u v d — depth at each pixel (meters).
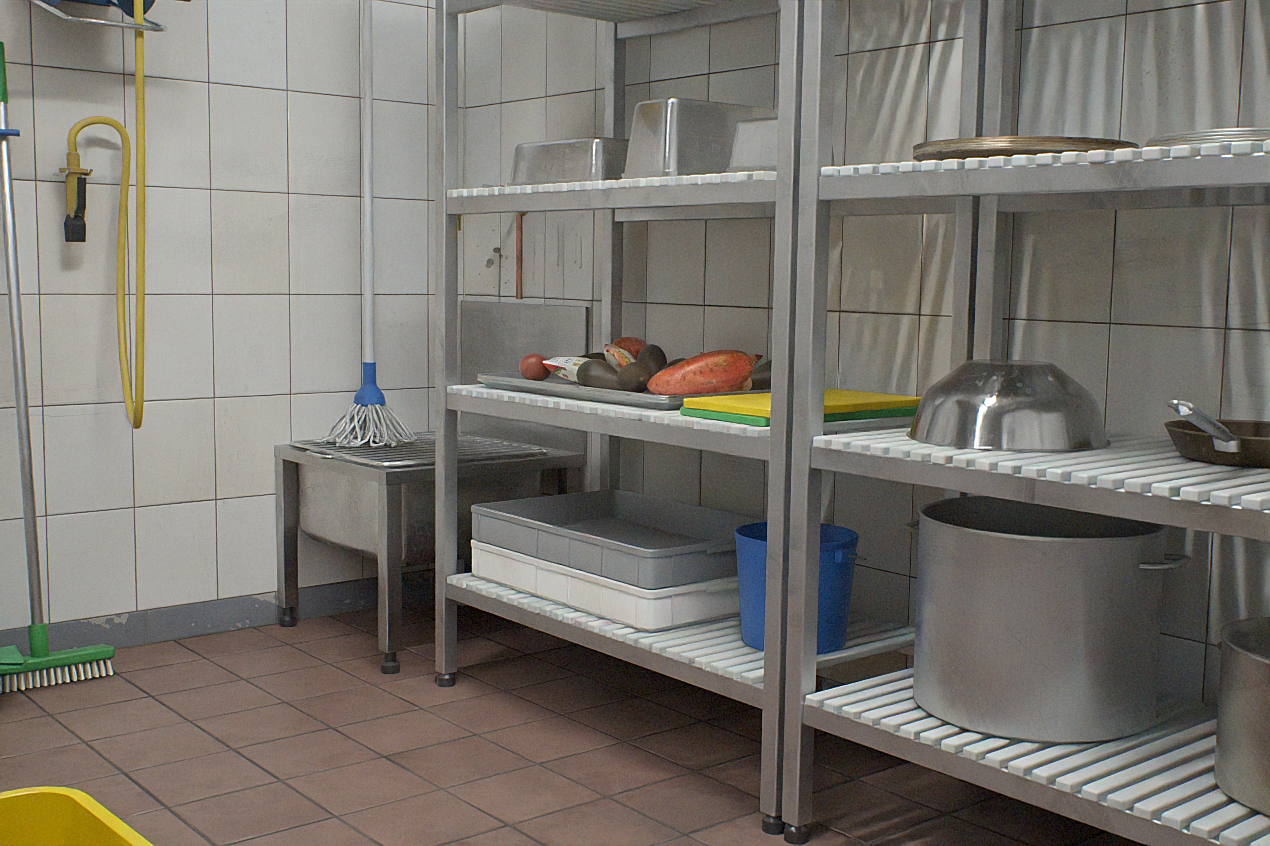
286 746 2.671
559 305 3.484
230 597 3.487
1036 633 1.979
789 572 2.221
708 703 2.977
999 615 1.998
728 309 3.035
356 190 3.600
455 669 3.070
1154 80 2.244
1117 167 1.748
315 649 3.346
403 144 3.674
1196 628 2.243
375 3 3.584
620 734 2.771
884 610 2.744
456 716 2.865
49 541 3.192
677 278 3.157
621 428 2.536
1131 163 1.733
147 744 2.670
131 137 3.224
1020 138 1.965
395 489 3.113
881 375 2.715
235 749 2.655
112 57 3.180
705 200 2.330
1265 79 2.107
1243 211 2.145
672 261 3.167
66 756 2.599
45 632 3.018
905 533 2.692
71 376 3.189
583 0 2.914
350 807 2.377
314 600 3.633
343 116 3.557
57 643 3.225
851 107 2.735
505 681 3.112
